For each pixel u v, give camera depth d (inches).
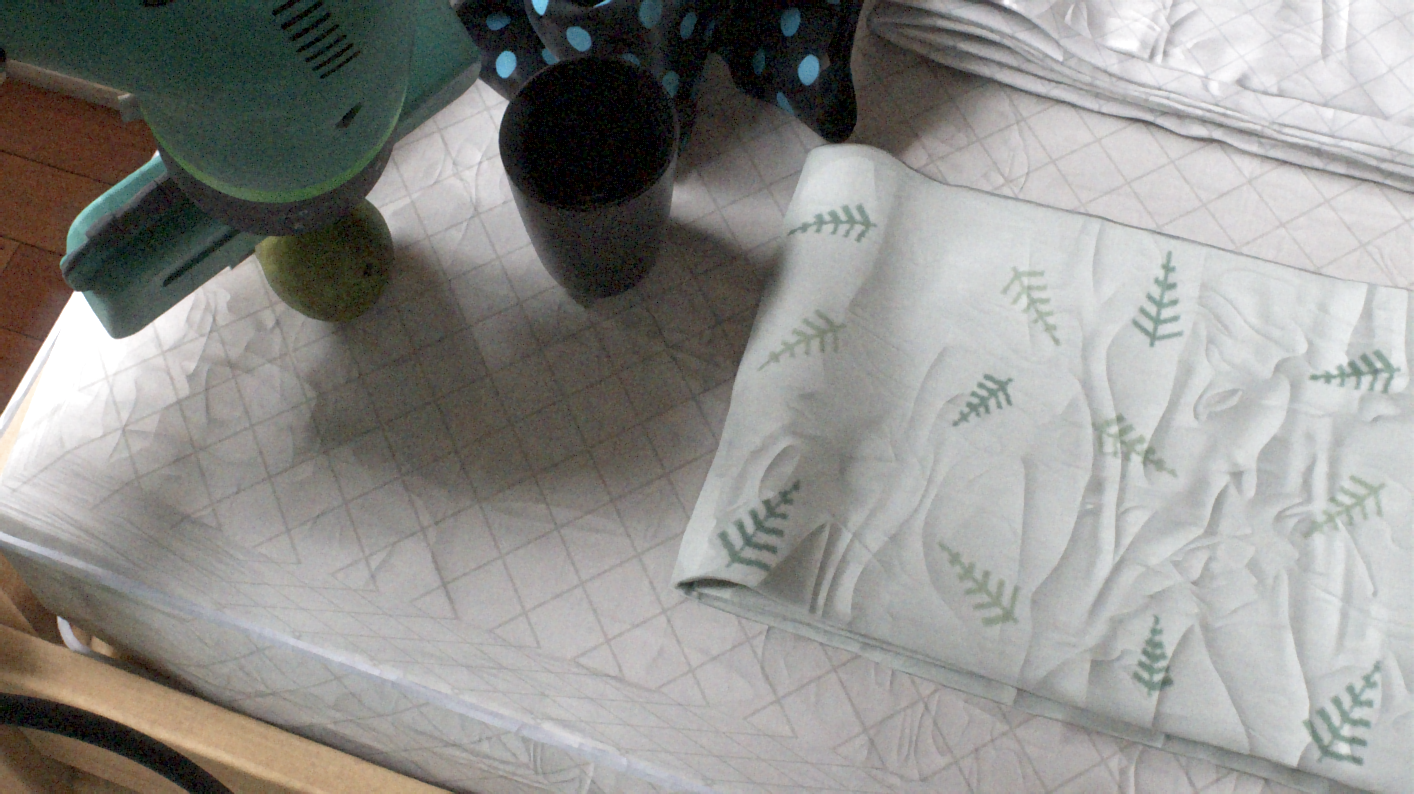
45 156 59.90
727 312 30.93
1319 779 25.93
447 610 27.94
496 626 27.77
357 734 30.17
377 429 29.81
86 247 24.78
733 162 32.68
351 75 19.62
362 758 31.28
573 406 29.97
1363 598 27.04
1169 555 27.58
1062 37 32.04
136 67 19.10
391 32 19.58
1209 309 30.10
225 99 19.48
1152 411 29.09
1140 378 29.40
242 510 29.00
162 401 30.19
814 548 27.48
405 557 28.47
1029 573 27.35
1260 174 32.31
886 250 30.62
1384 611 26.89
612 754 27.17
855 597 27.18
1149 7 32.71
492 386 30.24
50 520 29.49
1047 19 31.99
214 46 18.74
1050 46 32.29
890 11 33.26
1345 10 32.76
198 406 30.13
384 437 29.72
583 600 27.98
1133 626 26.79
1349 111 31.48
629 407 29.93
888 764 26.41
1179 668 26.42
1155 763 26.32
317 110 20.07
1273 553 27.62
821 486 28.06
